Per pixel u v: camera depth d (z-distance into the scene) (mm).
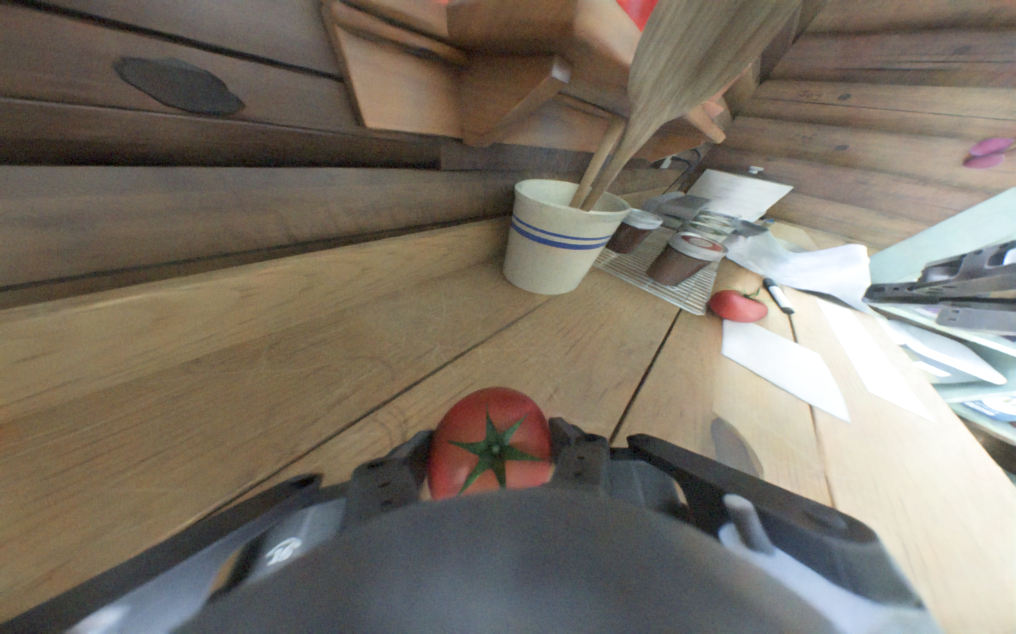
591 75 153
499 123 173
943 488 178
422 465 91
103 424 131
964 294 109
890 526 152
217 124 126
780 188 797
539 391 190
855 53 735
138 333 135
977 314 137
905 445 203
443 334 222
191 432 134
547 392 190
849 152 833
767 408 212
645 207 670
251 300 164
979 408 783
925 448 204
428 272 274
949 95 678
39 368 119
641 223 352
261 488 121
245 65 118
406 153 208
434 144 213
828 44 759
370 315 227
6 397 118
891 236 864
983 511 169
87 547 98
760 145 971
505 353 216
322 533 56
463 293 278
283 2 113
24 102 92
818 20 752
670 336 274
